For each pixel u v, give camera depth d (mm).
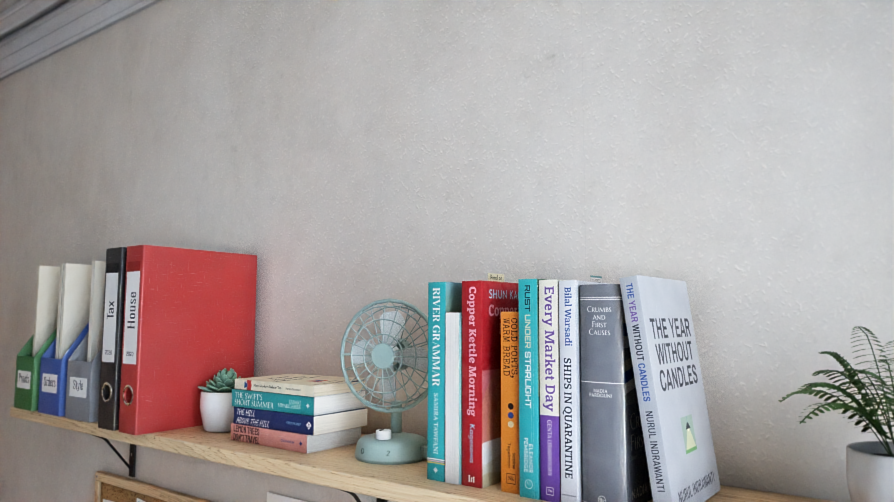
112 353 1170
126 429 1125
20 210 2024
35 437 1852
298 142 1297
